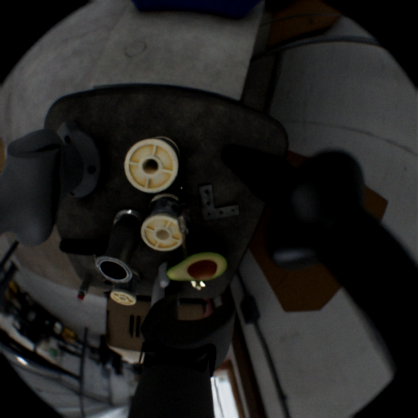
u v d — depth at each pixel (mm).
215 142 194
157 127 171
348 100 222
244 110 176
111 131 160
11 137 331
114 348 310
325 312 291
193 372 79
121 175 196
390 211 162
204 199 233
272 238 59
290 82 465
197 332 120
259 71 576
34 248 926
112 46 161
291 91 474
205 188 224
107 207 218
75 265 274
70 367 2378
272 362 400
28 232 80
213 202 243
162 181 151
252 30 182
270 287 569
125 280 171
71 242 228
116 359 2227
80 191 178
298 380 242
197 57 239
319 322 296
